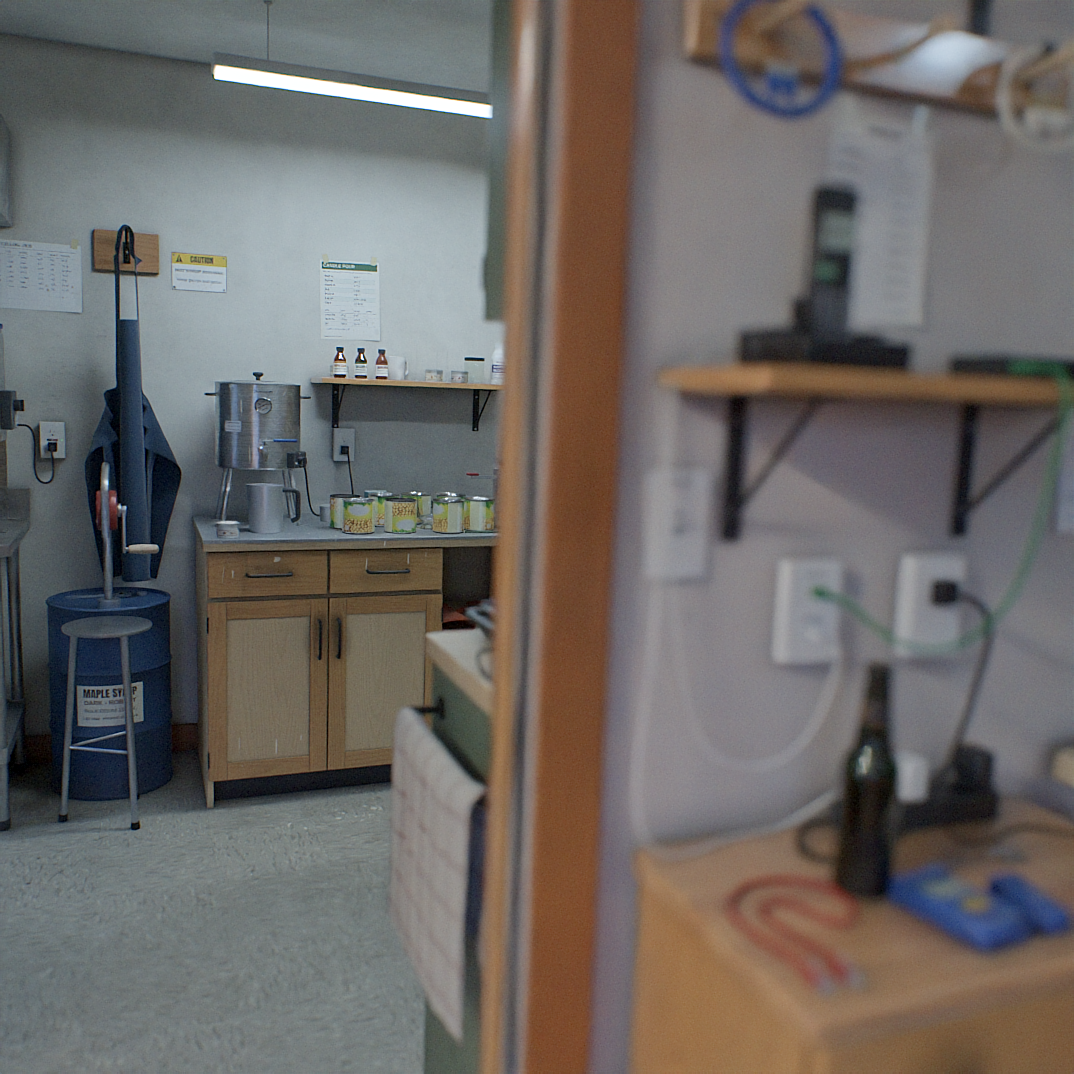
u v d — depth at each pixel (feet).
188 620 11.941
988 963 2.926
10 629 11.008
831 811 3.830
